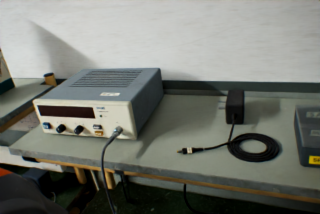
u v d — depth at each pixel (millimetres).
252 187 422
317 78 604
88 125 556
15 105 696
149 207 828
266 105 609
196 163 468
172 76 720
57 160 551
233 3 592
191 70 695
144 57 722
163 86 742
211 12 615
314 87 615
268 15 580
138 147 530
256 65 635
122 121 525
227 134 531
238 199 835
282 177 415
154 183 924
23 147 583
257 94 666
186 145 516
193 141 525
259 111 591
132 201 858
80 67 806
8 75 799
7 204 303
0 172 346
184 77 710
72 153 541
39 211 319
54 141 589
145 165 480
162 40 684
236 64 650
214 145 506
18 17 798
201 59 673
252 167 442
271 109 592
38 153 561
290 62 608
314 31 565
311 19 557
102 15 707
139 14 673
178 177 463
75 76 680
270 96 657
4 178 338
